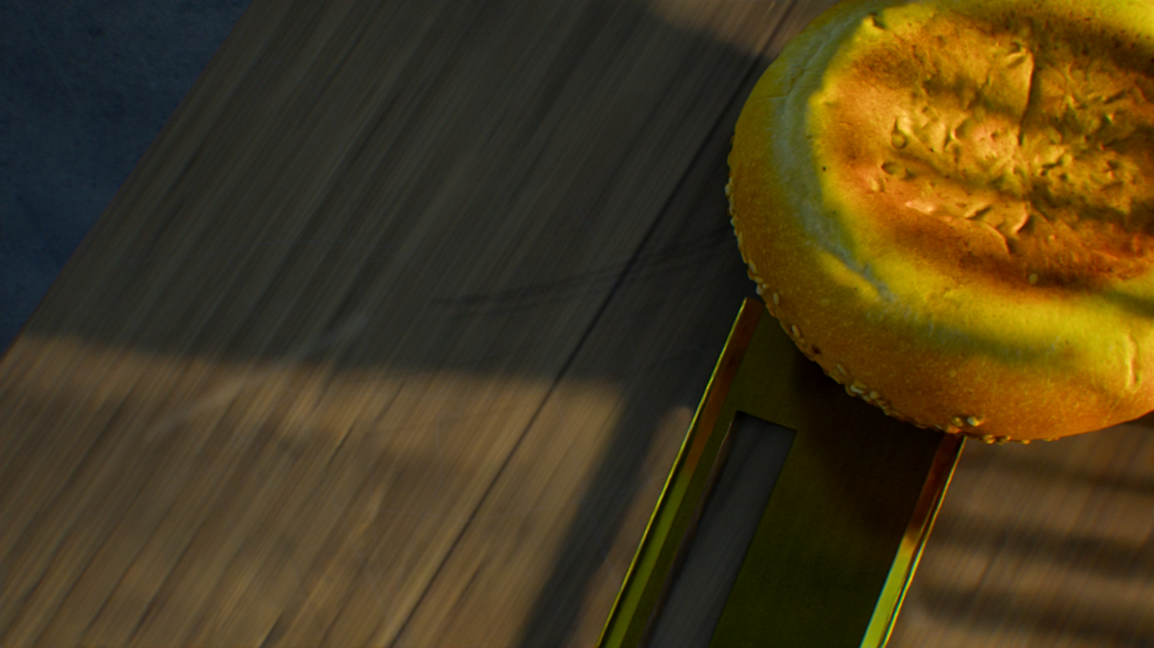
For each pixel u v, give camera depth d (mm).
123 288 465
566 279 460
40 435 455
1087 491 440
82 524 448
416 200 468
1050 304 409
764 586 434
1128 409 415
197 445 452
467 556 442
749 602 433
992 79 428
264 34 483
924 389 410
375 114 475
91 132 1337
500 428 450
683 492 442
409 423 452
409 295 461
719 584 437
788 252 414
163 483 450
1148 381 413
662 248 462
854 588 433
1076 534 437
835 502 439
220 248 467
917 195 416
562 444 449
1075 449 443
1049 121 425
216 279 464
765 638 431
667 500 441
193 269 465
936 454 441
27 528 448
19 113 1344
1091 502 439
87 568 445
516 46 479
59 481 451
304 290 463
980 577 435
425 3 484
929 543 438
